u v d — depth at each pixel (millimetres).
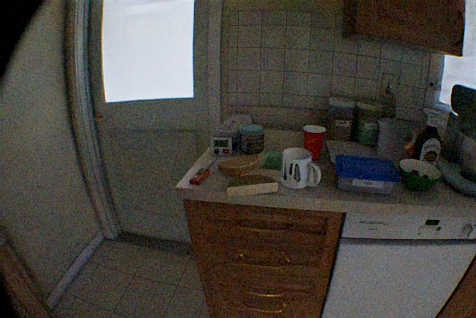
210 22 1046
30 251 963
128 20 1135
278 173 847
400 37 762
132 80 1310
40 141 1051
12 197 844
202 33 1170
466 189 761
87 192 1560
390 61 1085
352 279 925
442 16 701
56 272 1176
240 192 715
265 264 907
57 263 1198
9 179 819
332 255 865
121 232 1832
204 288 1003
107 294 1304
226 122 1087
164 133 1446
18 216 888
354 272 907
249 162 842
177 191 748
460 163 798
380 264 883
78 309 1136
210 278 967
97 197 1568
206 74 1274
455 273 901
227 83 1199
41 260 1050
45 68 967
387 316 1040
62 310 1083
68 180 1345
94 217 1646
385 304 996
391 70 1104
